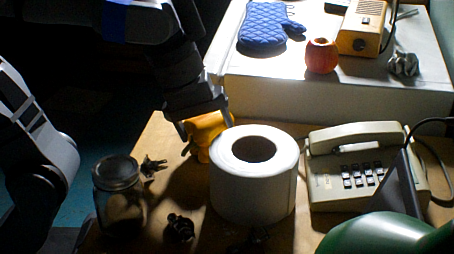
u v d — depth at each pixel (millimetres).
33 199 1237
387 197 670
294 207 955
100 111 2623
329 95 1166
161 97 2742
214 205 942
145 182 1013
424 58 1245
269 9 1423
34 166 1223
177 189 996
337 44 1243
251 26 1329
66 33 3196
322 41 1178
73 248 1653
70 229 1722
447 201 960
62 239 1685
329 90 1160
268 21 1356
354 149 1030
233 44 1344
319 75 1176
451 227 333
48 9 852
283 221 926
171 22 861
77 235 1699
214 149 921
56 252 1640
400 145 1014
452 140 1128
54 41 2750
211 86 984
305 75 1176
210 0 2966
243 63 1223
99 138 2439
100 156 2326
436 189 996
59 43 2800
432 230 381
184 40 911
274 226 863
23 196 1233
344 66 1211
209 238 892
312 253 865
